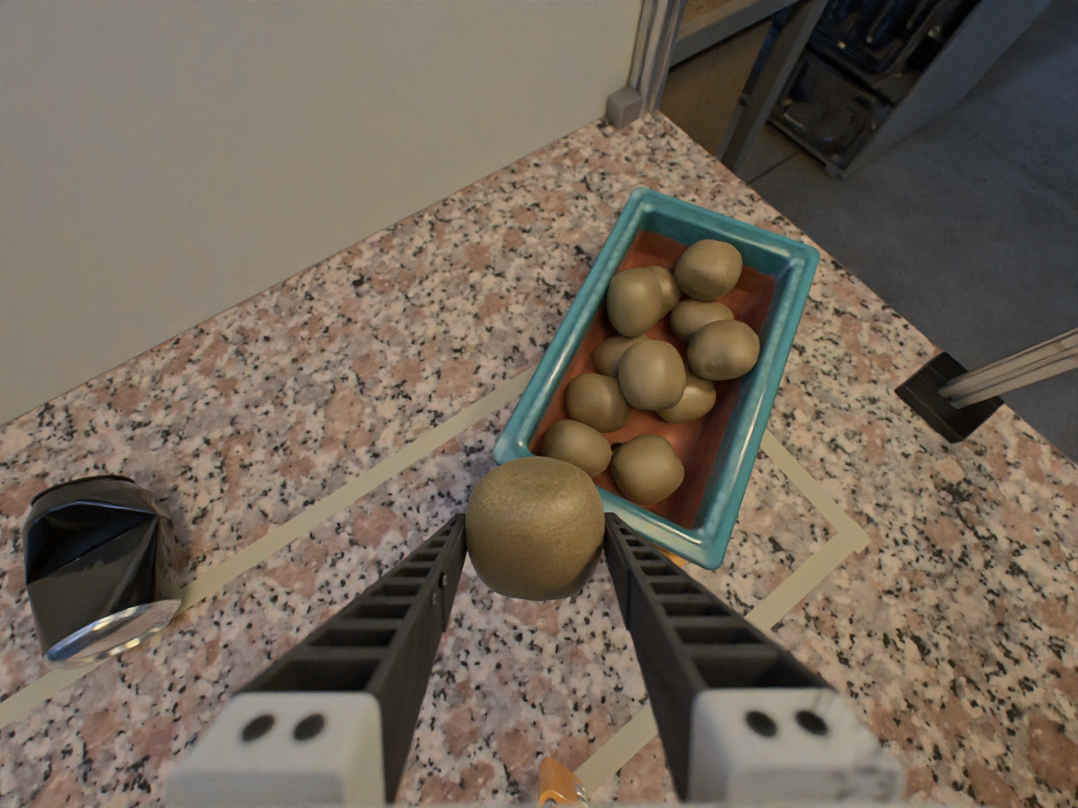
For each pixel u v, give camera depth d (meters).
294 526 0.334
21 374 0.343
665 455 0.295
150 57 0.247
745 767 0.055
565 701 0.291
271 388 0.378
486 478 0.139
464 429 0.362
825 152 1.452
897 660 0.299
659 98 0.489
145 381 0.381
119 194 0.289
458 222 0.445
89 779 0.277
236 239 0.360
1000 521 0.333
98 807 0.272
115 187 0.285
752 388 0.281
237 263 0.377
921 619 0.308
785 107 1.478
